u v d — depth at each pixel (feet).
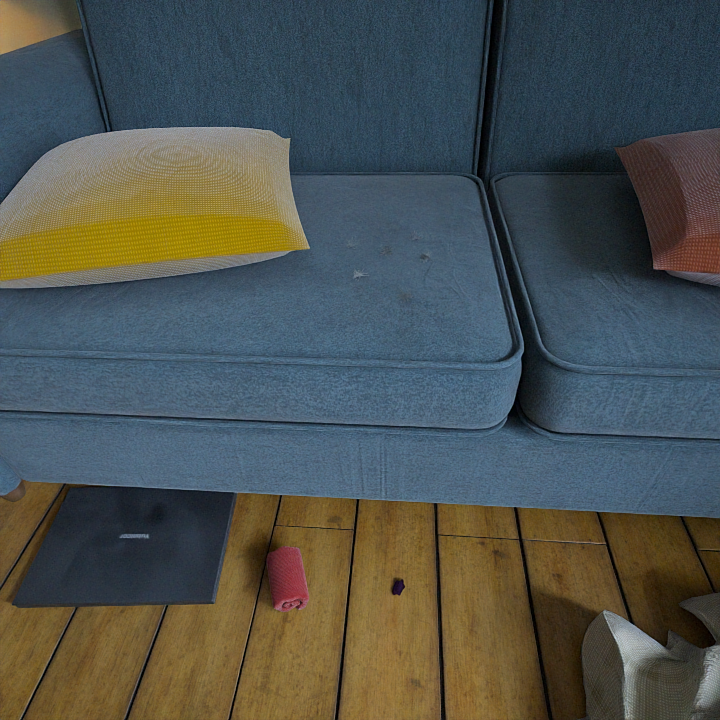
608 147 3.017
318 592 2.616
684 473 2.147
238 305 2.036
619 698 2.010
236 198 2.008
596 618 2.297
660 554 2.710
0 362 1.944
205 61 2.965
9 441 2.398
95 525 2.877
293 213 2.152
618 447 2.075
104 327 1.975
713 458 2.066
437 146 3.109
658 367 1.740
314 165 3.221
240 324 1.956
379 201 2.704
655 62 2.775
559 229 2.440
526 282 2.168
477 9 2.760
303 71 2.945
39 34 3.822
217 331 1.933
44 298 2.120
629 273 2.101
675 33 2.704
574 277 2.122
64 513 2.943
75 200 1.956
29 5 3.698
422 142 3.099
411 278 2.131
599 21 2.712
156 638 2.475
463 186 2.895
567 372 1.773
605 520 2.871
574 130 2.985
